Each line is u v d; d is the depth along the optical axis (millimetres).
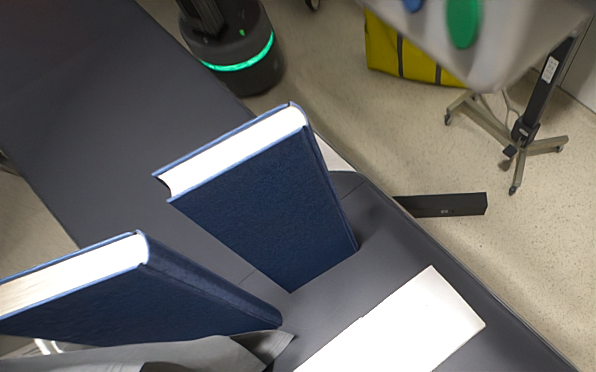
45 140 531
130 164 519
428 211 1419
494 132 1581
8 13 600
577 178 1516
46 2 605
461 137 1577
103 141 530
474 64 124
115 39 581
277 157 256
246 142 248
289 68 1689
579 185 1507
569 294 1383
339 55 1706
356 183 507
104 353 229
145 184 510
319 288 466
